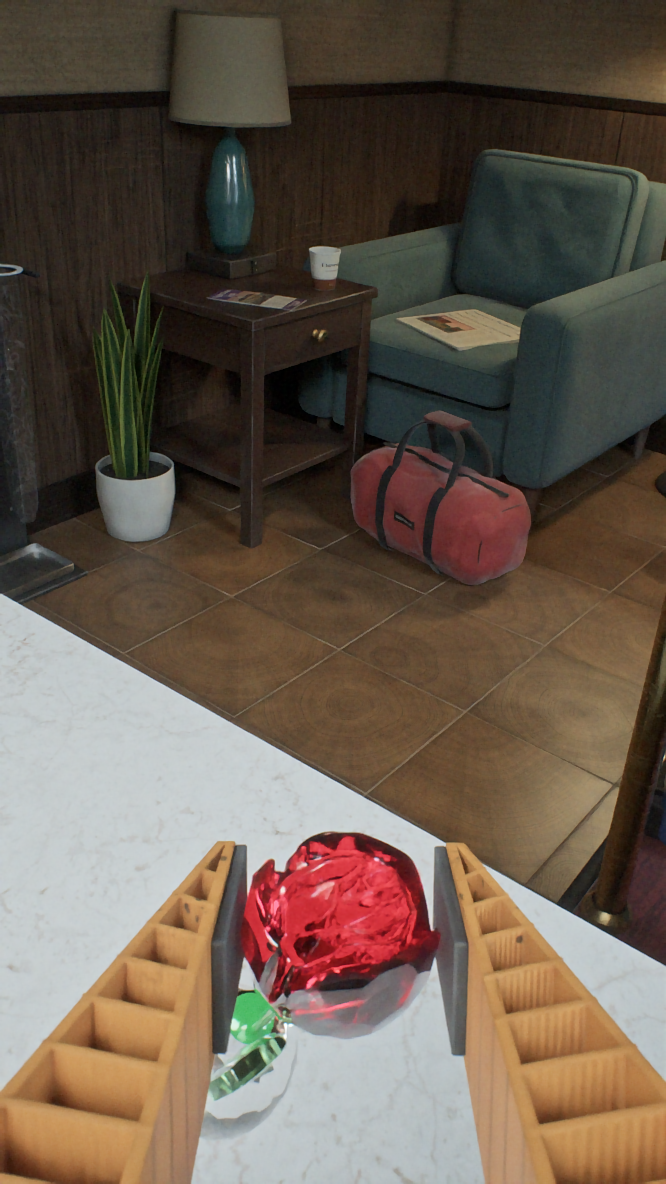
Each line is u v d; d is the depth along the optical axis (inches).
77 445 101.39
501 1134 4.34
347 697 79.70
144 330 95.27
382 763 72.99
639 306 104.29
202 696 78.89
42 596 90.62
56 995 15.98
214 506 108.22
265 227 111.52
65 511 103.03
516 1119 3.97
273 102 94.07
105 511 99.12
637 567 100.89
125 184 95.16
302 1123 14.36
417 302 121.67
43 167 87.90
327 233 119.91
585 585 97.19
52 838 18.92
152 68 93.41
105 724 21.92
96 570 95.13
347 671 82.79
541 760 74.15
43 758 20.86
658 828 51.69
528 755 74.58
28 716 22.03
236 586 93.81
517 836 67.21
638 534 107.34
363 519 100.76
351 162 118.92
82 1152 3.88
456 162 131.17
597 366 101.34
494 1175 4.52
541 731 77.14
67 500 102.74
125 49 90.52
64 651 24.24
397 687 81.19
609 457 125.65
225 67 91.10
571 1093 4.28
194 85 92.24
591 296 99.03
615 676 84.17
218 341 93.27
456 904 5.90
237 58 90.96
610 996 16.47
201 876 6.21
